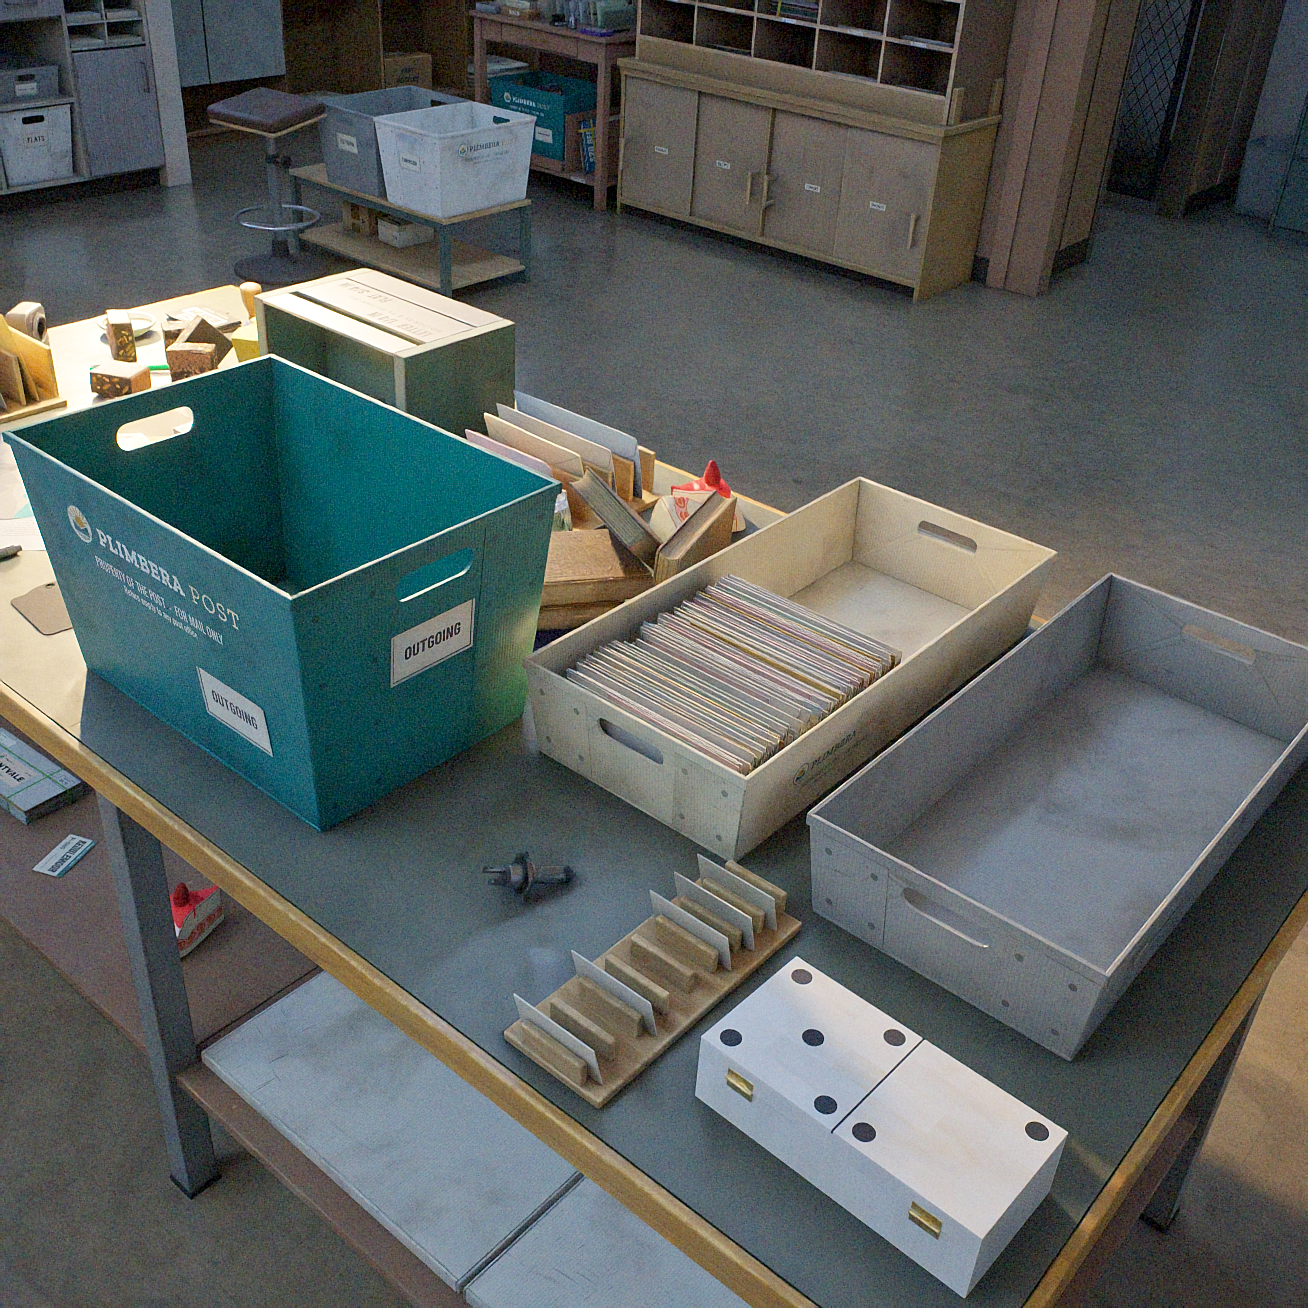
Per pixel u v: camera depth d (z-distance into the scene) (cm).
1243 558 373.9
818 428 431.3
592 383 451.5
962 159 524.3
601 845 138.4
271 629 124.0
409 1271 159.3
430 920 128.2
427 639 136.1
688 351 481.2
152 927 167.2
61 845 215.9
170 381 230.3
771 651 151.3
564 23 604.0
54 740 149.3
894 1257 101.8
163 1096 183.6
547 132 631.0
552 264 554.4
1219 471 421.5
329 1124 173.2
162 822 138.7
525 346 476.1
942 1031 120.4
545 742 149.0
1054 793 149.1
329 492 165.8
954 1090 106.3
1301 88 679.6
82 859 213.8
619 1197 108.3
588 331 492.2
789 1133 106.2
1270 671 158.4
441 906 129.8
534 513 140.0
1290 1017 233.4
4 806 222.4
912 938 124.2
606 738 141.2
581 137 623.4
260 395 165.6
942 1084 106.8
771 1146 108.5
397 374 199.2
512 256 560.1
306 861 133.9
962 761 148.7
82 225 561.6
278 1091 176.9
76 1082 207.9
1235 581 362.6
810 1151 105.3
